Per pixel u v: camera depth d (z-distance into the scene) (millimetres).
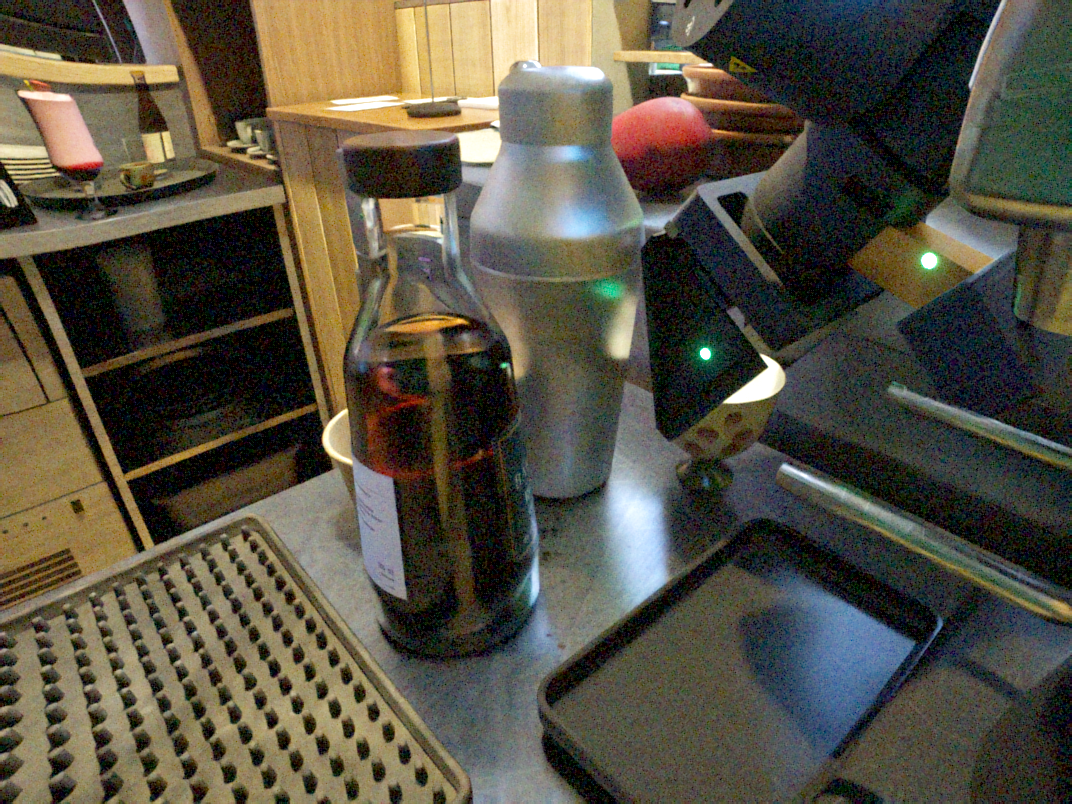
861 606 274
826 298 259
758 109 508
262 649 263
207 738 232
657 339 308
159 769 221
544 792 220
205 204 1151
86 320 1353
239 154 1465
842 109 202
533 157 269
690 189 530
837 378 377
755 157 533
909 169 228
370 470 231
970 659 202
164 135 1456
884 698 223
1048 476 305
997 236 415
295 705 242
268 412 1473
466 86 1182
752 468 381
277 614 276
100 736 227
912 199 227
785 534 304
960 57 192
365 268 806
